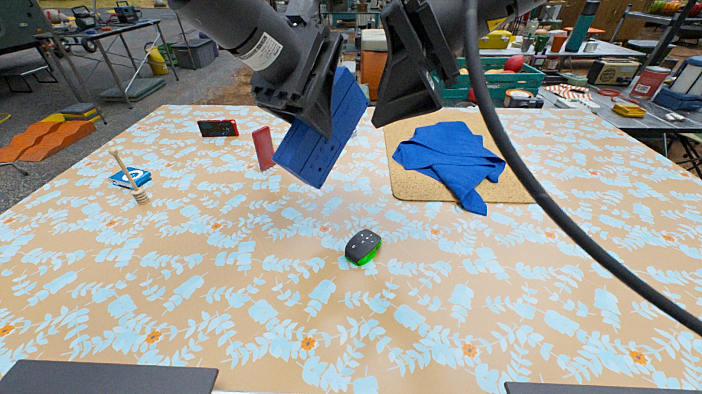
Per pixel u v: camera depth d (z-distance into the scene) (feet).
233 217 1.557
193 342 1.032
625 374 0.942
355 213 1.577
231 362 0.978
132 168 1.851
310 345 1.021
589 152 2.086
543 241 1.405
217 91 11.211
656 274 1.249
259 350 1.009
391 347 1.014
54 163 7.031
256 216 1.562
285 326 1.076
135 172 1.811
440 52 0.819
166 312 1.124
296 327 1.073
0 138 8.121
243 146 2.191
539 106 3.312
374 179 1.833
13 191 6.135
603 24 11.979
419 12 0.755
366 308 1.132
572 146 2.158
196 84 11.931
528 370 0.953
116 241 1.423
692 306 1.130
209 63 14.585
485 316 1.102
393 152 2.079
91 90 11.405
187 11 0.687
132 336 1.050
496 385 0.919
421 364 0.969
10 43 11.573
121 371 0.851
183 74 13.118
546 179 1.821
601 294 1.174
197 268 1.290
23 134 7.783
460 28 0.790
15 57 16.011
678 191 1.714
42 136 7.788
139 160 2.038
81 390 0.813
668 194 1.692
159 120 2.588
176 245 1.400
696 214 1.552
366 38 6.000
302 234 1.453
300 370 0.957
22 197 5.968
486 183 1.769
